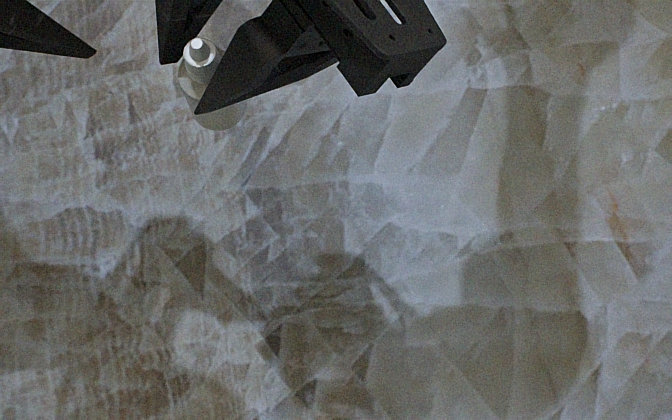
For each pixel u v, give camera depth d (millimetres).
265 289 724
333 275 726
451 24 774
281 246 732
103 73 767
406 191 741
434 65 766
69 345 715
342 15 450
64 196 743
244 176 746
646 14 775
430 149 749
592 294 721
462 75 764
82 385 708
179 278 727
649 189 740
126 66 769
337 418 701
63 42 504
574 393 703
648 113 754
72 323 719
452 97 759
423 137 752
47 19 497
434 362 710
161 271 728
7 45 509
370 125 754
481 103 758
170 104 760
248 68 492
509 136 751
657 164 744
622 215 735
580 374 706
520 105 757
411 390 705
